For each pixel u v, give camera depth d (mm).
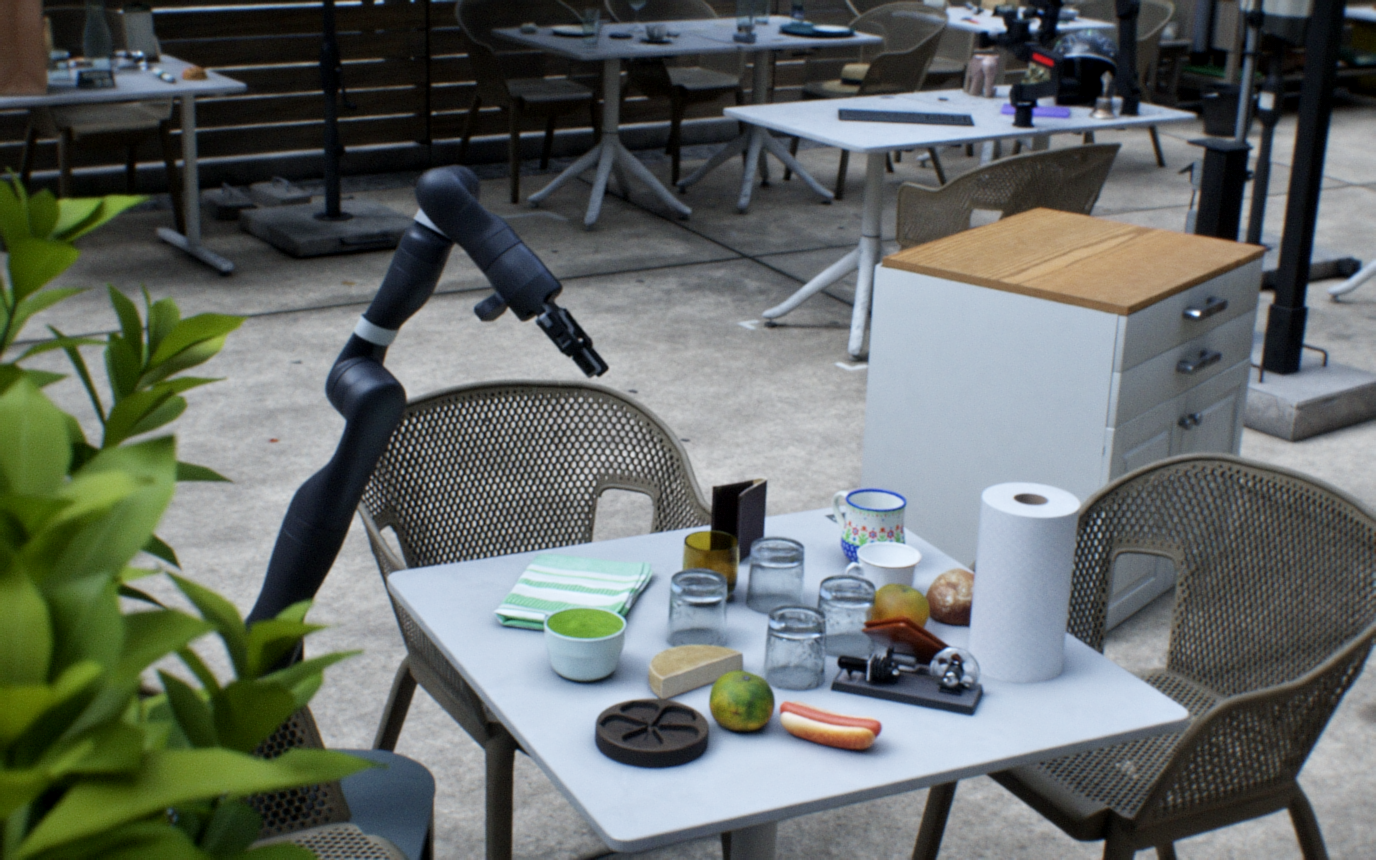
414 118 9098
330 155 7728
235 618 1162
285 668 2902
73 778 1047
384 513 3308
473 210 2679
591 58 7757
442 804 3692
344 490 2809
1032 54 6417
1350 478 5612
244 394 5948
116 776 939
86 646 884
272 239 7656
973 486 4567
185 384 1686
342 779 3160
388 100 8999
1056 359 4360
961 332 4490
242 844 1205
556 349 6518
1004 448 4493
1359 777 3929
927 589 2852
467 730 3114
